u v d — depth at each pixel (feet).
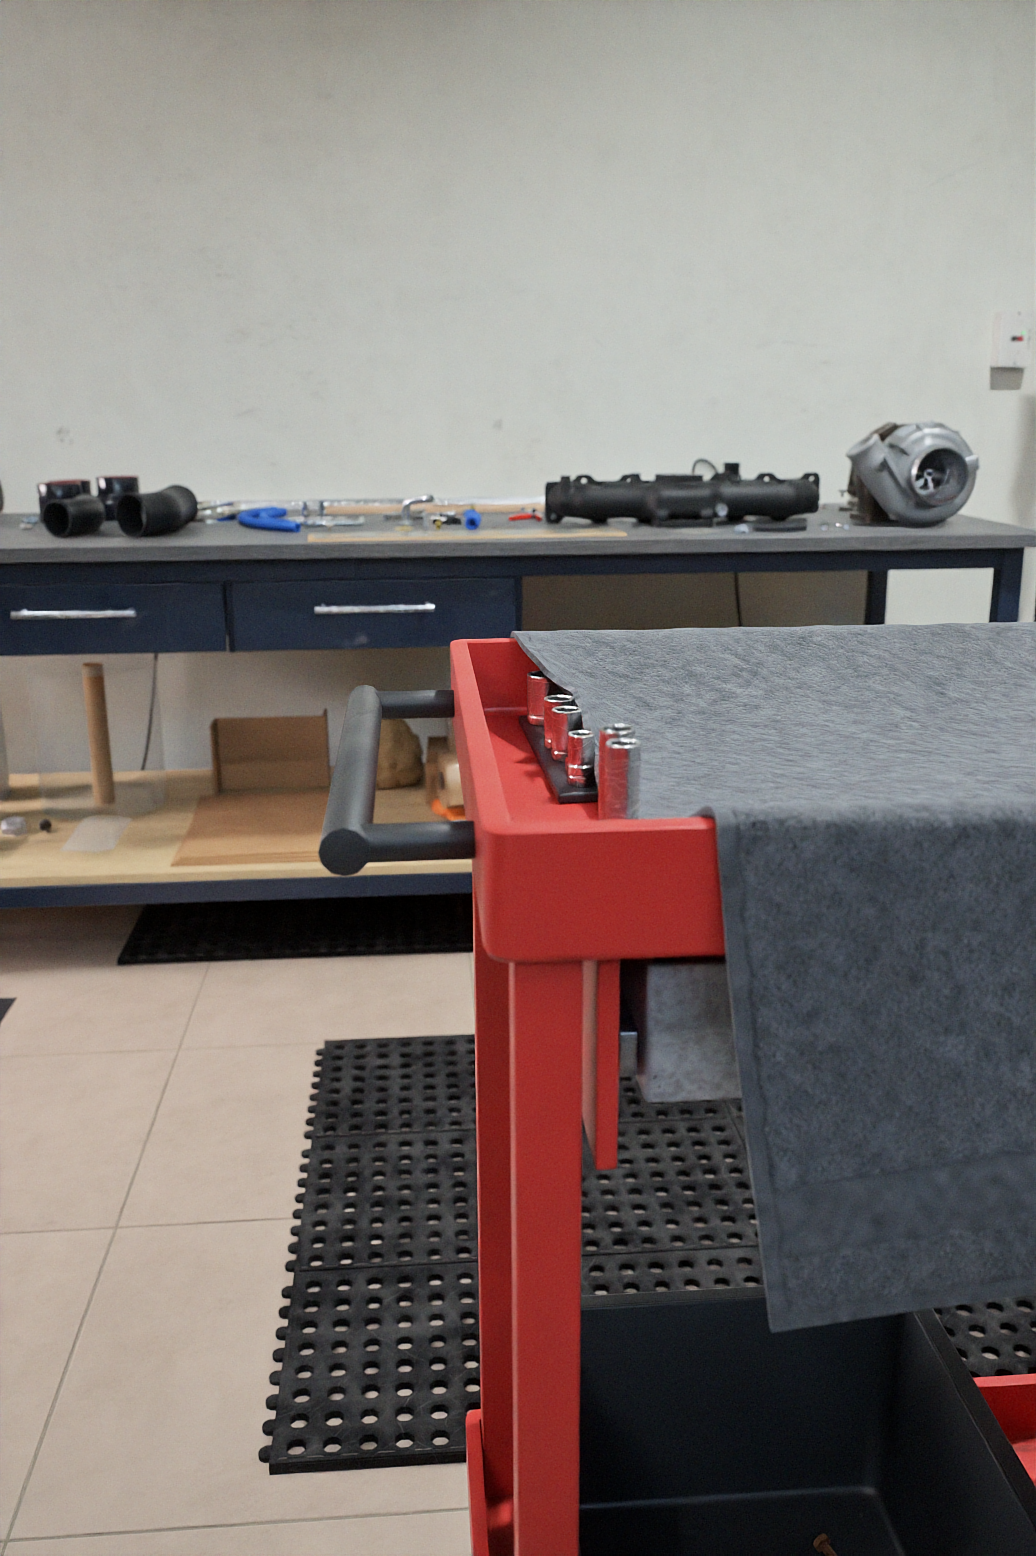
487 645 3.154
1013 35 9.444
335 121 9.244
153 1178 6.011
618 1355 3.549
